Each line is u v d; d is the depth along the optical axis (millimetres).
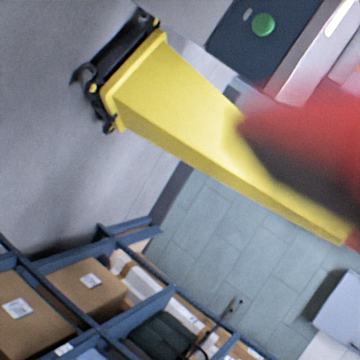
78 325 2088
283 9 1046
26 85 1546
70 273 2257
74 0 1523
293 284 3361
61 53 1631
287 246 3351
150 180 3099
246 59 1057
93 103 1916
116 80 1809
